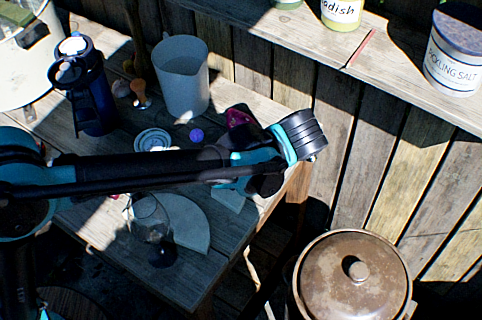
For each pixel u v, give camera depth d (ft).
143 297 6.014
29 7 4.383
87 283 6.115
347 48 2.834
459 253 4.578
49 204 1.740
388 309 3.544
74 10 5.401
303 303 3.729
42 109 4.365
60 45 3.490
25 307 2.256
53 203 1.749
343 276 3.665
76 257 6.325
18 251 1.878
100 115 3.954
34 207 1.688
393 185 4.437
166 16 4.524
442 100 2.596
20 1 4.323
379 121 3.935
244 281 5.302
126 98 4.405
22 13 3.510
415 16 2.984
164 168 2.142
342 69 2.795
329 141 4.519
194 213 3.628
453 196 4.038
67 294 3.538
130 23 3.904
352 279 3.554
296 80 4.158
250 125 2.584
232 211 3.723
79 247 6.414
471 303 5.105
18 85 3.935
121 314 5.881
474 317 5.282
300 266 3.963
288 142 2.594
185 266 3.476
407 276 3.794
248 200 3.777
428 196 4.247
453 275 4.925
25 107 4.287
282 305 5.086
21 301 2.194
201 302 3.536
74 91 3.544
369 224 5.170
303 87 4.173
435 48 2.474
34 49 3.836
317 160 4.858
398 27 2.950
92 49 3.525
